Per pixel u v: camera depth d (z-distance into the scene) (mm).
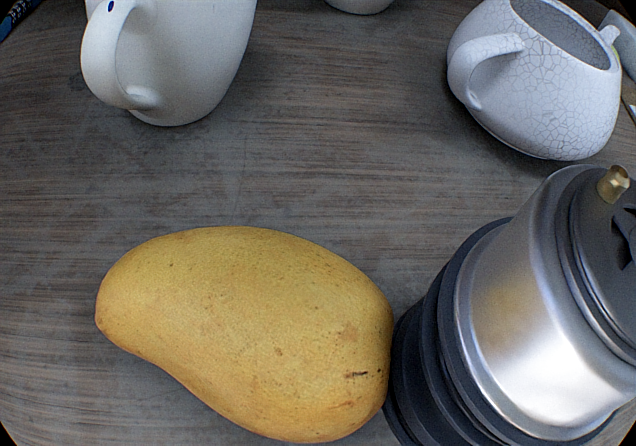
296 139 265
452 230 251
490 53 226
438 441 165
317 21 334
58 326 184
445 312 143
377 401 149
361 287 158
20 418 156
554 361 104
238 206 235
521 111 251
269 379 139
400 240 241
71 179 225
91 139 241
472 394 130
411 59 328
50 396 167
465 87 239
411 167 270
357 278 161
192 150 249
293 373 138
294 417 139
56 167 227
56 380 171
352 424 146
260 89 283
